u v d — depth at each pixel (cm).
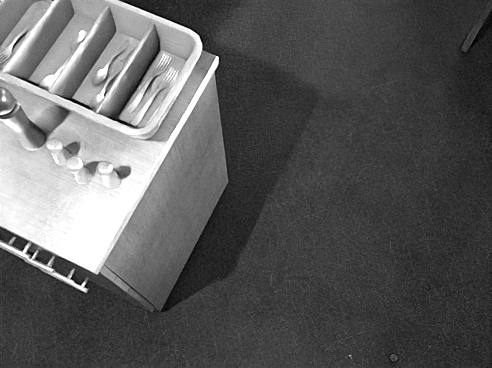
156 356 200.2
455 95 239.3
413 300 207.8
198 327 203.9
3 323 204.0
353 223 218.4
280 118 234.8
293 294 208.4
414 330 203.9
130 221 133.1
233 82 240.9
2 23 139.3
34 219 125.1
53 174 129.0
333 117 235.1
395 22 252.8
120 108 133.8
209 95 151.1
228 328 203.8
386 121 234.6
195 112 145.7
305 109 236.4
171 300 207.3
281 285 209.6
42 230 124.2
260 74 242.4
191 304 206.9
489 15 254.6
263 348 201.4
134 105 134.9
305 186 223.9
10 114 116.2
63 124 133.6
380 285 209.7
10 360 199.4
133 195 127.3
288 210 220.2
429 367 199.3
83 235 123.8
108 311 205.8
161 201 150.0
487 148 230.4
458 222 218.8
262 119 234.6
